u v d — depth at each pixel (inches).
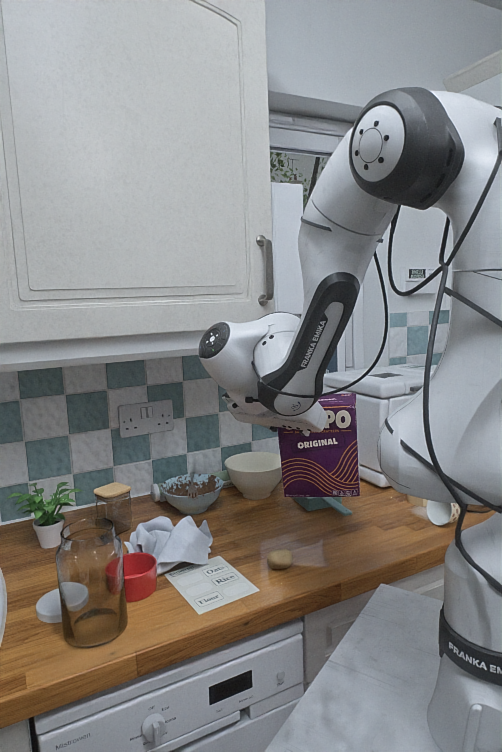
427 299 69.71
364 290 70.55
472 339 18.94
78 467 50.36
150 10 36.94
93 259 37.07
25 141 34.21
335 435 40.32
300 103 59.52
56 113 34.88
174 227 39.56
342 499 50.46
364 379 54.01
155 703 30.73
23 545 43.28
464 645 20.92
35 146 34.52
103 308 37.79
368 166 19.28
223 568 38.18
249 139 41.61
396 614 31.54
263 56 41.35
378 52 61.46
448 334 20.38
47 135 34.78
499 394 18.71
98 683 28.51
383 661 27.55
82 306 37.18
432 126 17.76
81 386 49.62
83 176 36.13
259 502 50.50
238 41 40.41
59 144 35.18
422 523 44.55
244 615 32.57
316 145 64.78
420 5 63.55
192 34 38.52
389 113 18.28
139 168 37.84
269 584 35.96
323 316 26.47
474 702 20.44
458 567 21.13
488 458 19.15
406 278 66.10
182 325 40.77
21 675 27.99
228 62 40.15
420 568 39.56
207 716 32.55
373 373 59.00
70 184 35.79
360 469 54.82
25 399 47.50
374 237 25.33
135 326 39.04
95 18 35.33
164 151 38.55
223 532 44.28
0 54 33.10
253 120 41.58
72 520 47.94
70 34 34.73
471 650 20.68
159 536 39.92
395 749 22.21
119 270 38.01
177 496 46.46
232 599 34.25
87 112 35.77
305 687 36.87
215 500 48.79
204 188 40.32
